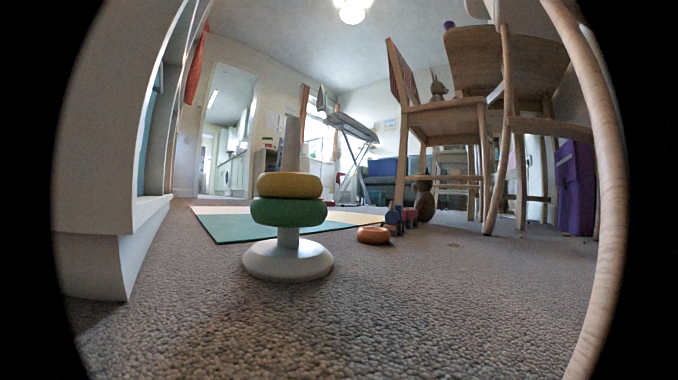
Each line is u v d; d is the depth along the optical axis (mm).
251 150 2983
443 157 1312
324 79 4015
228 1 1527
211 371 57
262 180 198
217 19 1776
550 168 678
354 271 225
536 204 970
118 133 52
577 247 154
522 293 114
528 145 1111
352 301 153
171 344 58
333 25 2380
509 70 278
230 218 553
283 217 186
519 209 498
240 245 290
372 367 80
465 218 1097
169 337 62
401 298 156
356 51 3005
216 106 4486
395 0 1751
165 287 107
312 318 125
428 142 1008
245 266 190
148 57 59
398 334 107
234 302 126
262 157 2824
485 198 536
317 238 405
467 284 167
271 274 175
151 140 225
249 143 3009
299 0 1842
